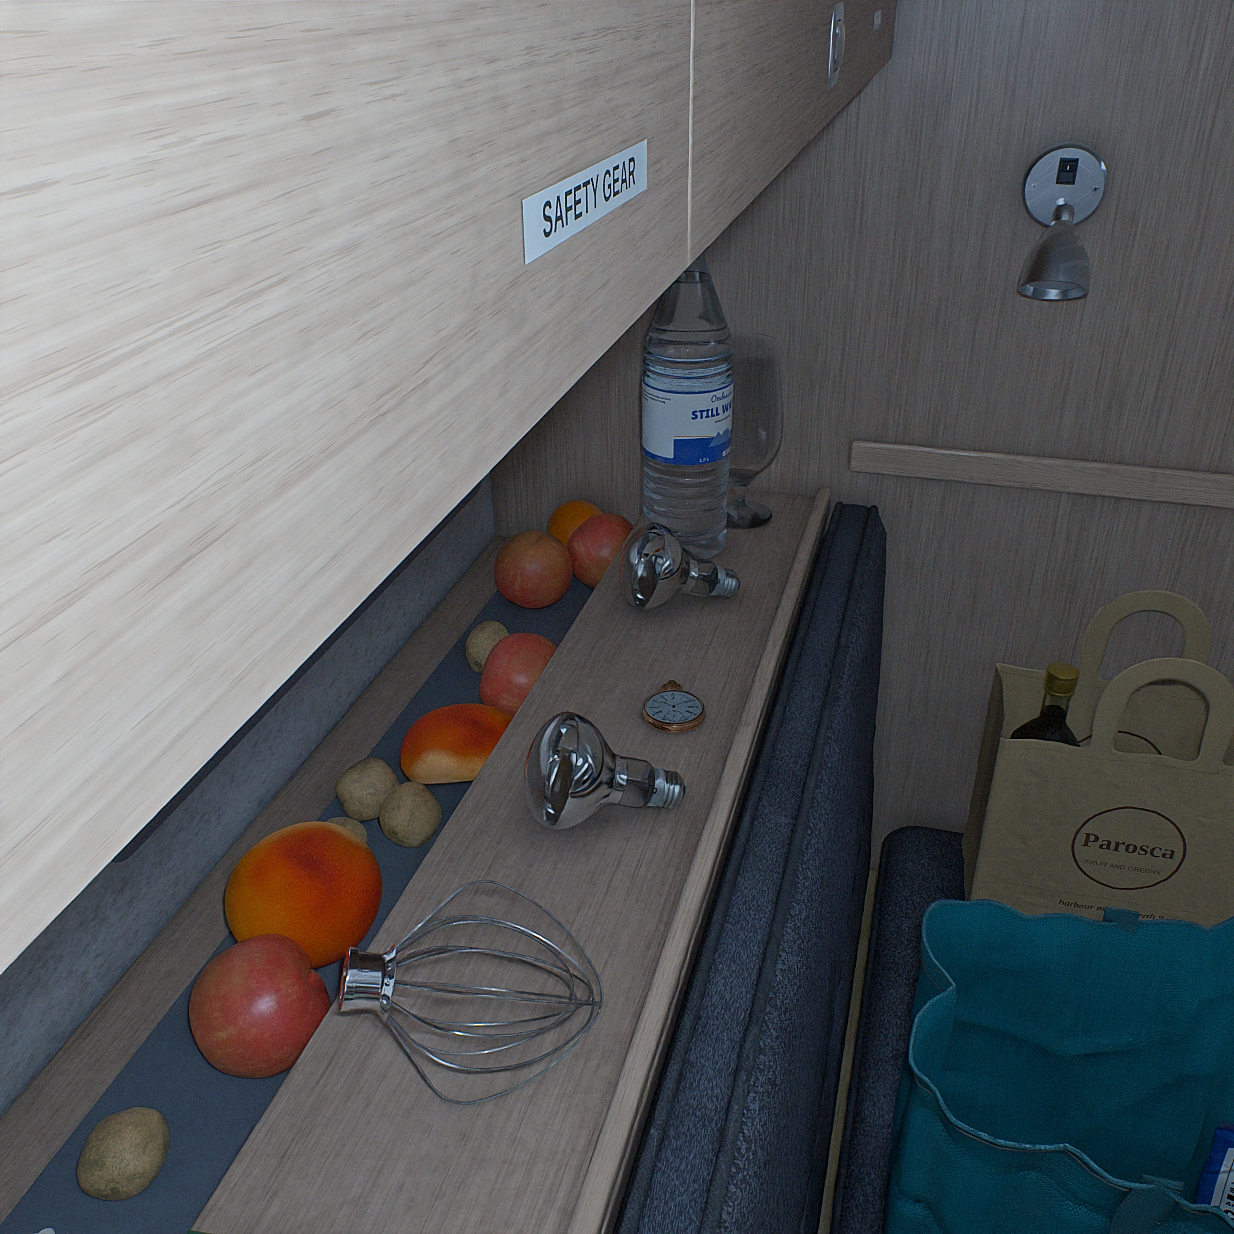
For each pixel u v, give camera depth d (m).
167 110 0.118
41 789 0.113
